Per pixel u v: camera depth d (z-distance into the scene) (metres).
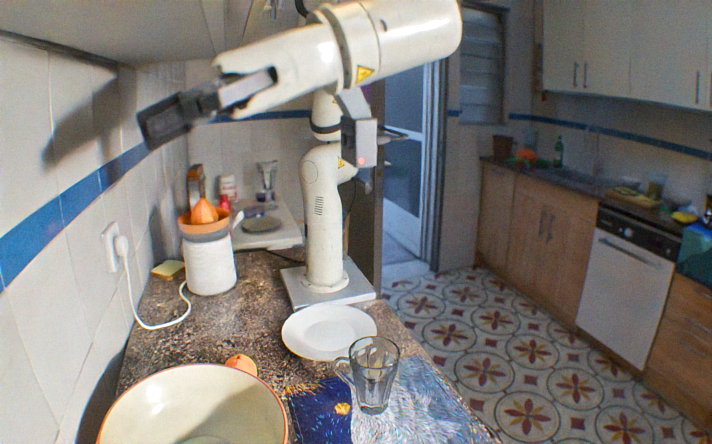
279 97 0.277
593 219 2.018
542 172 2.477
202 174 1.937
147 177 1.078
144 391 0.472
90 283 0.540
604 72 2.024
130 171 0.875
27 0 0.206
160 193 1.283
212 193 2.371
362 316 0.811
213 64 0.256
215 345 0.716
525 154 2.717
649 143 2.042
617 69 1.920
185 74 2.116
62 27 0.325
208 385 0.529
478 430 0.521
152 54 0.719
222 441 0.485
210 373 0.531
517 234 2.722
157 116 0.259
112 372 0.573
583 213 2.093
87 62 0.547
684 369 1.377
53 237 0.413
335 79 0.304
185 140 2.144
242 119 2.325
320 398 0.597
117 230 0.687
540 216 2.472
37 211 0.369
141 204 0.979
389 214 3.976
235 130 2.326
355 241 2.189
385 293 2.871
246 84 0.258
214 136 2.286
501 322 2.455
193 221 0.877
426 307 2.676
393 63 0.328
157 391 0.489
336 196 0.877
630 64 1.817
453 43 0.346
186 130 0.278
